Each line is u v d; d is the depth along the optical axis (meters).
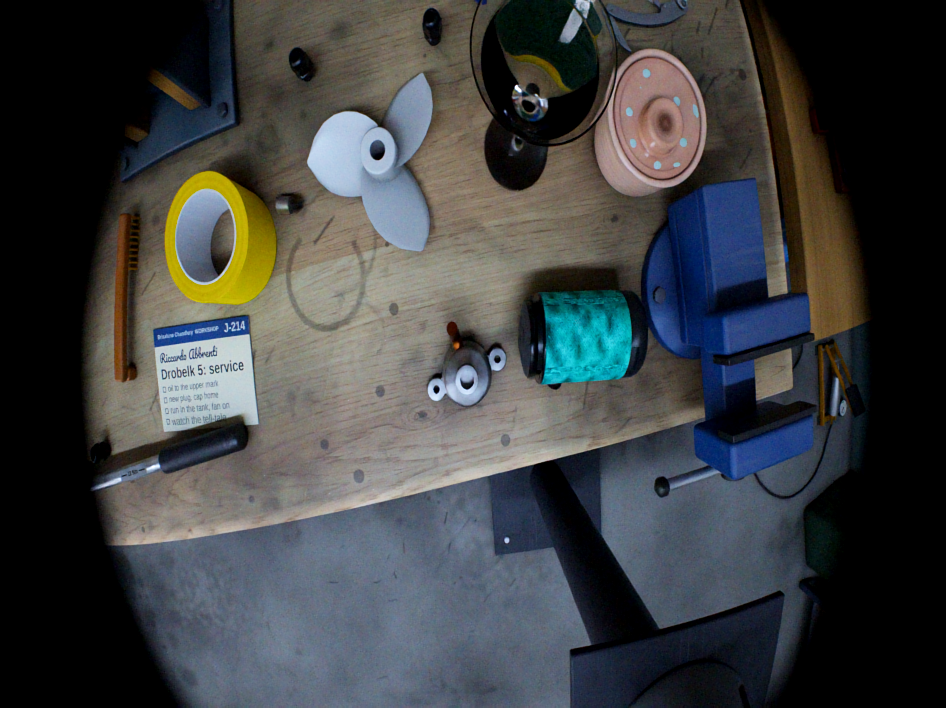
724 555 1.427
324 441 0.430
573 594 0.792
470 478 0.439
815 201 0.427
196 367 0.415
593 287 0.426
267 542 1.358
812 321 0.439
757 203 0.333
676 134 0.328
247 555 1.360
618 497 1.389
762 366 0.441
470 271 0.420
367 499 0.436
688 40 0.407
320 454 0.431
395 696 1.425
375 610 1.392
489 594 1.401
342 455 0.431
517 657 1.427
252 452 0.427
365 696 1.421
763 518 1.422
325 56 0.396
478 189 0.414
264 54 0.393
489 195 0.415
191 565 1.357
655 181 0.342
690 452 1.386
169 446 0.400
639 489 1.390
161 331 0.410
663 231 0.410
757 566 1.439
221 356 0.416
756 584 1.446
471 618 1.407
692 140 0.343
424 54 0.400
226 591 1.369
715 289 0.339
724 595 1.442
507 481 1.356
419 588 1.390
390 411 0.429
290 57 0.362
